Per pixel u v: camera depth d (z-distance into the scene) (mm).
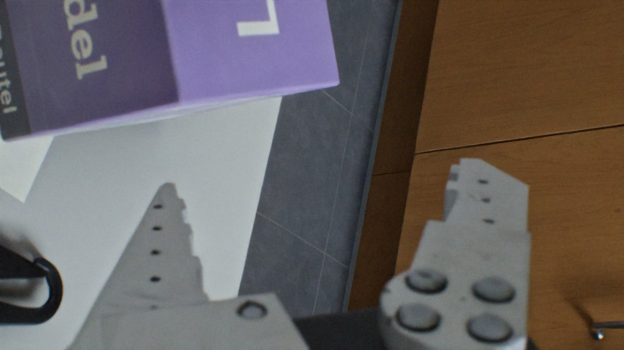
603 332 1474
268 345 139
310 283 1820
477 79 1835
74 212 300
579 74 1699
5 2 270
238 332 142
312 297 1821
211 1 247
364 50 2032
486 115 1786
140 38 240
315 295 1828
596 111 1647
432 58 1928
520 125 1731
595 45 1704
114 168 314
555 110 1698
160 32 236
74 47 255
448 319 140
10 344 278
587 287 1523
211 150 349
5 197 282
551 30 1777
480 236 161
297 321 151
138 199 321
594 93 1664
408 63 2056
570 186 1617
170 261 174
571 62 1720
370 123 2023
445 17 1953
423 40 2057
